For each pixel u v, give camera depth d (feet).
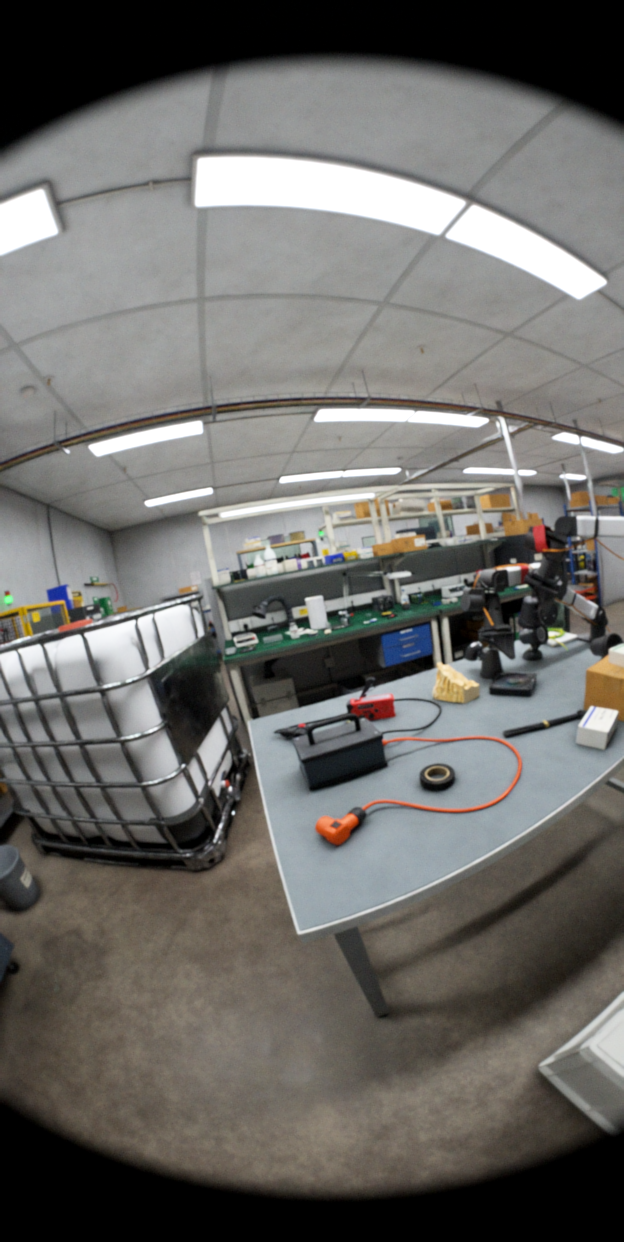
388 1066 1.123
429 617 7.884
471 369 8.129
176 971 2.202
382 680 10.490
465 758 2.082
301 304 4.817
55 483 9.955
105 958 2.174
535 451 18.036
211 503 21.154
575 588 14.325
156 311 3.968
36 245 1.339
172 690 4.168
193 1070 1.002
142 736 3.505
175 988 1.968
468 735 2.353
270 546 9.222
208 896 3.428
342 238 3.052
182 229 2.243
